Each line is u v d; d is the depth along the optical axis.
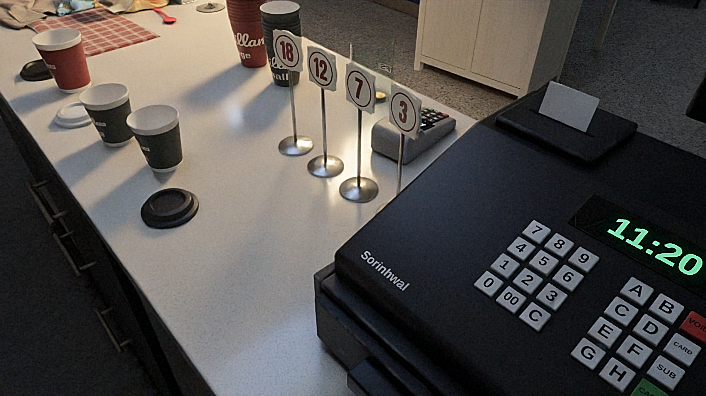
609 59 3.427
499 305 0.429
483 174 0.521
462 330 0.423
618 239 0.440
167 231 0.713
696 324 0.381
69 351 1.612
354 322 0.490
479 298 0.437
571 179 0.493
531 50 2.662
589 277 0.427
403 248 0.487
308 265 0.664
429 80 3.155
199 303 0.613
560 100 0.541
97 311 1.284
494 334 0.415
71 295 1.791
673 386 0.359
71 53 0.987
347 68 0.675
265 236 0.706
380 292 0.465
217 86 1.065
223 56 1.186
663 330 0.384
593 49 3.545
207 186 0.795
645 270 0.420
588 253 0.437
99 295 1.792
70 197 0.842
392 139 0.827
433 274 0.462
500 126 0.560
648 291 0.405
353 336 0.479
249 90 1.052
